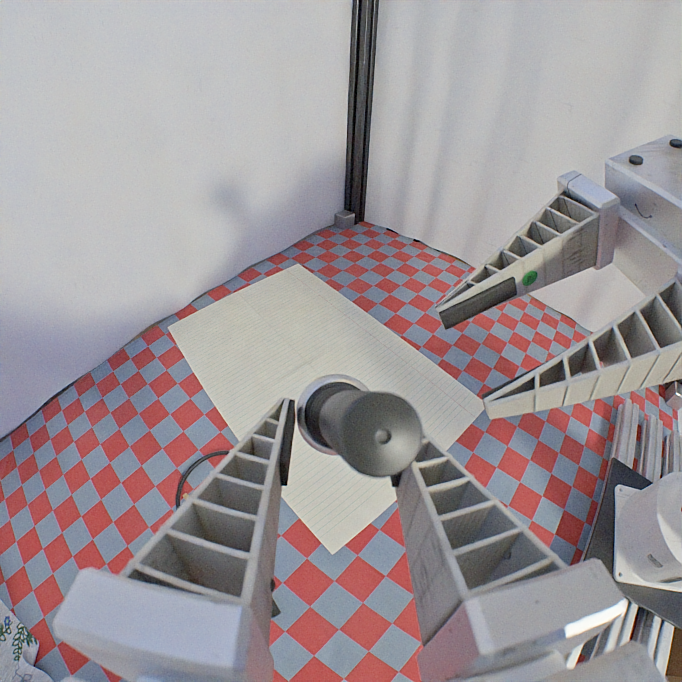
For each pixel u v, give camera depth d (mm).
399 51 499
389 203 771
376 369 495
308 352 513
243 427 416
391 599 276
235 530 59
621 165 85
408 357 514
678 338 63
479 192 606
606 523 285
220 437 403
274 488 72
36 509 285
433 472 81
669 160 75
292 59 454
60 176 290
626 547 247
